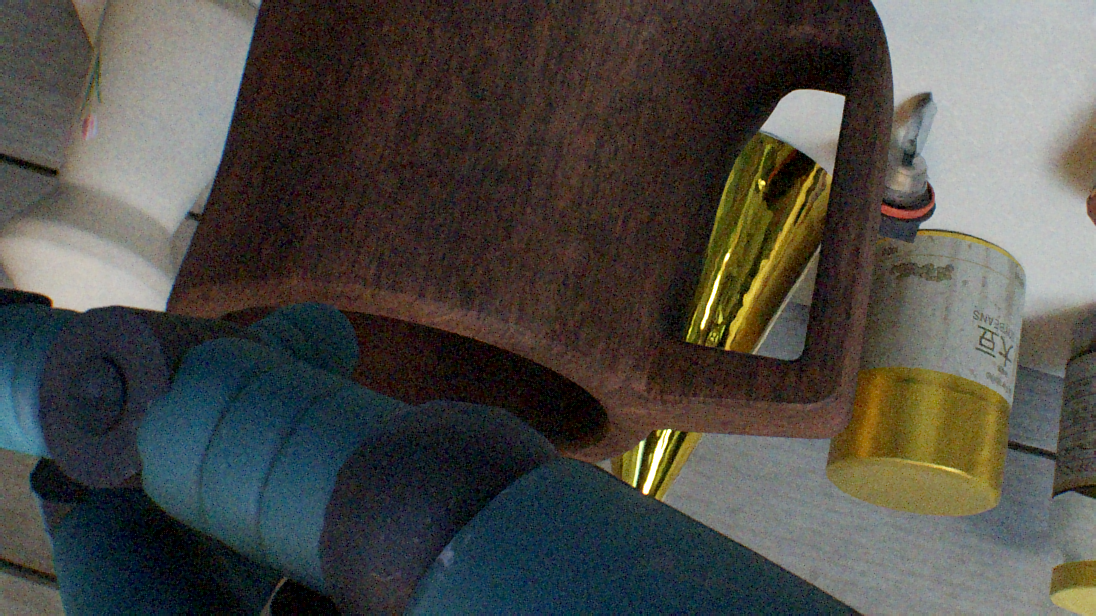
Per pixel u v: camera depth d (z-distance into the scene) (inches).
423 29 9.37
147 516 4.61
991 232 20.22
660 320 9.90
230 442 3.96
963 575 23.13
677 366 9.66
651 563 3.47
